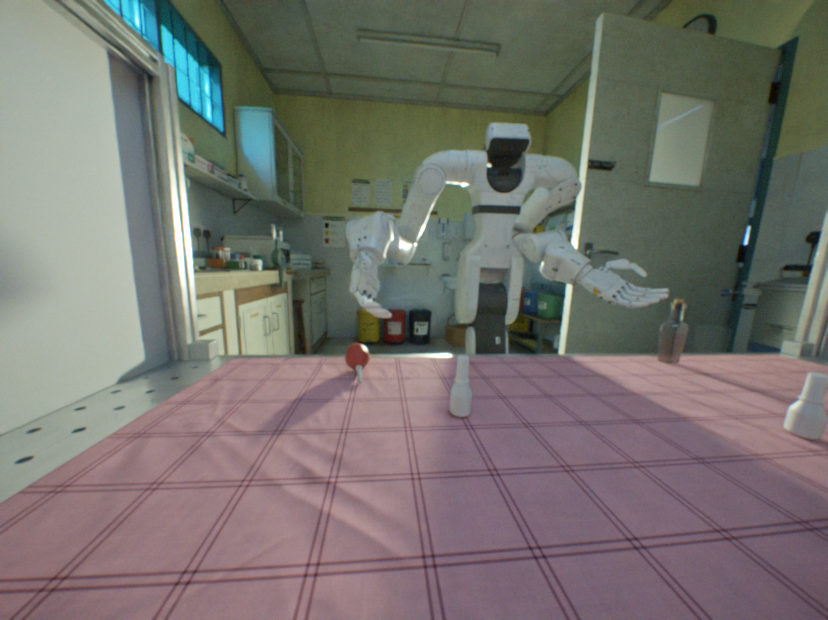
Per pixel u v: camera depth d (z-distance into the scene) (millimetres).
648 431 352
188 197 1710
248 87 2453
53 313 357
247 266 1610
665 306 1450
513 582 177
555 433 344
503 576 181
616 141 1261
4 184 307
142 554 186
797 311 938
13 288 317
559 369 571
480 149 3328
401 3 1984
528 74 2678
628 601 167
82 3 347
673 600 168
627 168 1290
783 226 1314
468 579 178
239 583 172
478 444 319
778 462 296
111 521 209
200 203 1824
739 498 247
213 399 405
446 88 2932
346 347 3118
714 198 1384
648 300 627
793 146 1285
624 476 273
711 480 269
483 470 277
